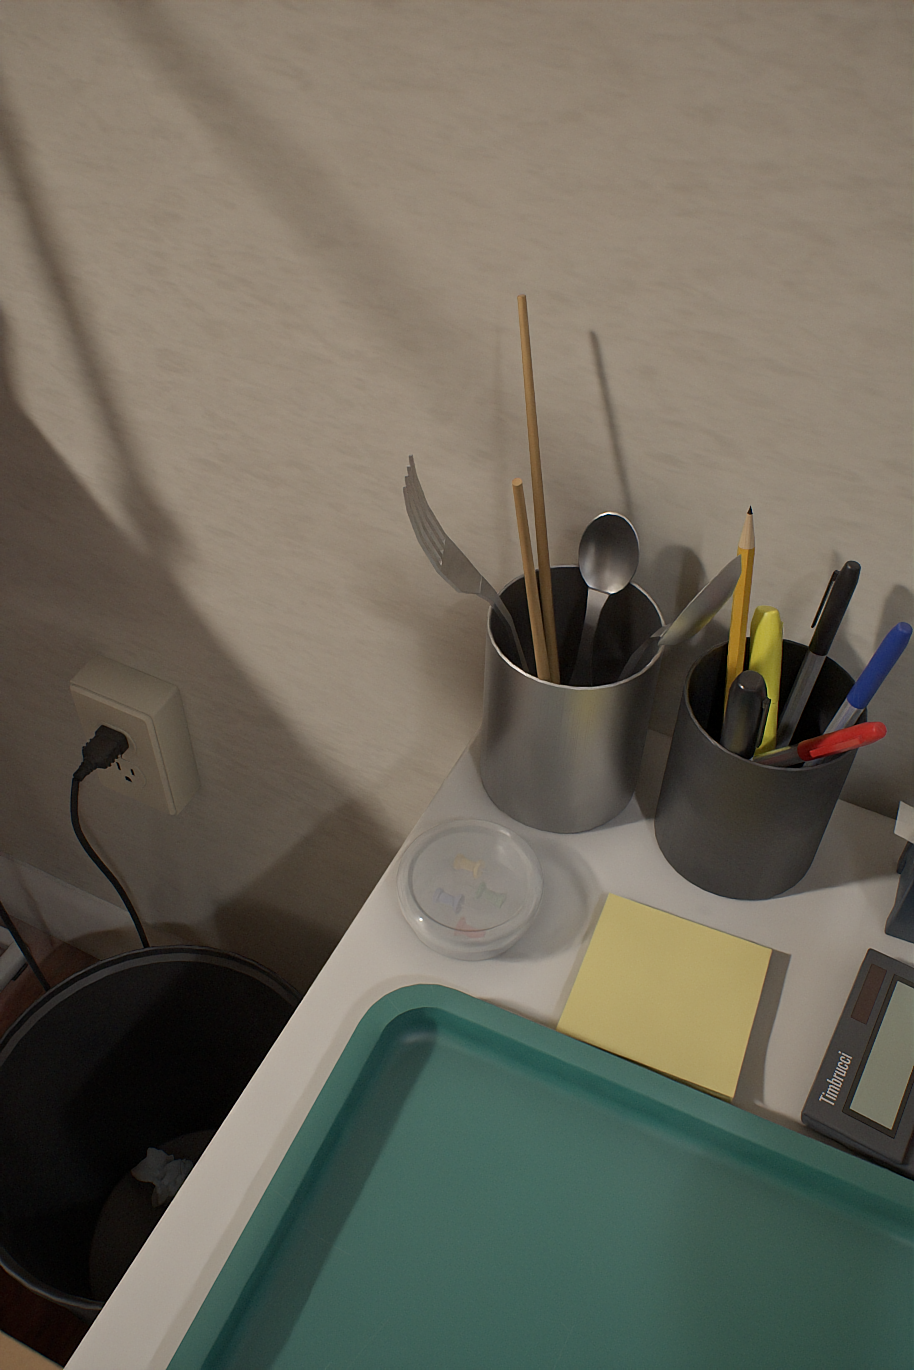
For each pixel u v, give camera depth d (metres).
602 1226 0.460
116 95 0.540
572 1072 0.488
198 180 0.551
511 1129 0.485
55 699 0.954
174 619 0.800
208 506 0.705
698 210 0.454
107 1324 0.436
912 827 0.527
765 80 0.413
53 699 0.955
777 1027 0.520
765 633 0.528
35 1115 0.960
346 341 0.574
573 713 0.521
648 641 0.505
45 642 0.900
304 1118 0.489
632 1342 0.433
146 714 0.838
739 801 0.512
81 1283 1.026
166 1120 1.117
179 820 0.997
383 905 0.558
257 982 0.957
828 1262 0.452
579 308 0.505
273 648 0.771
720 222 0.453
